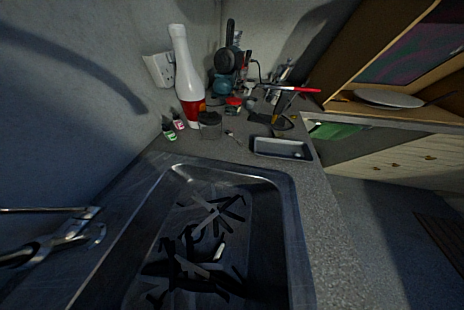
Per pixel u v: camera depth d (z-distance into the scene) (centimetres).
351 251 18.8
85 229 16.7
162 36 29.0
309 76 73.4
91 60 17.8
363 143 78.7
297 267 17.3
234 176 31.2
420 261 77.4
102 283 18.6
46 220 18.1
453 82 52.3
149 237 28.8
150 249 29.9
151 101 31.6
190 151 33.5
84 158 20.6
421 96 60.6
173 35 18.9
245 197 39.6
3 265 10.8
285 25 58.9
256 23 60.2
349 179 119.4
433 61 51.7
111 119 23.0
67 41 15.1
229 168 29.4
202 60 54.2
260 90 68.1
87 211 16.9
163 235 32.0
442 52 48.9
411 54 51.1
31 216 16.5
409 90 62.2
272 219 25.0
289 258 18.0
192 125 39.2
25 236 16.4
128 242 22.1
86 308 16.9
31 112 14.0
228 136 38.5
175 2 29.9
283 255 18.8
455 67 51.2
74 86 16.9
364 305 15.1
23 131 13.9
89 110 19.3
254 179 30.0
